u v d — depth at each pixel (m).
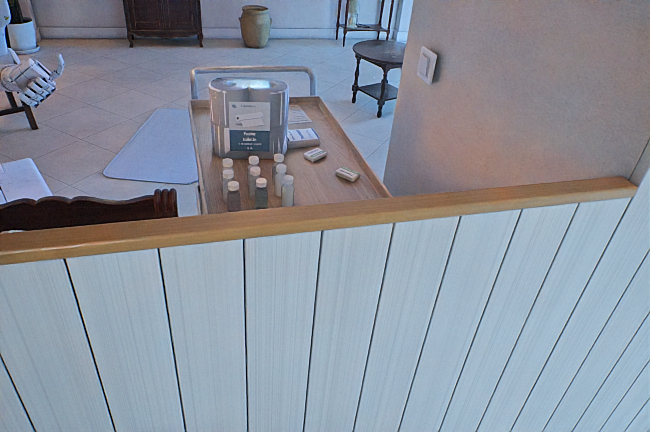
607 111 0.815
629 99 0.773
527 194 0.723
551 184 0.754
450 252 0.742
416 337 0.841
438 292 0.791
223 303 0.672
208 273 0.635
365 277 0.720
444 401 0.995
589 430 1.294
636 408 1.296
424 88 1.404
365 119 3.731
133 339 0.665
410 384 0.923
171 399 0.758
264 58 4.742
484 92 1.134
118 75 4.084
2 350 0.615
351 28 5.256
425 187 1.456
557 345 0.990
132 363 0.690
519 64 1.010
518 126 1.032
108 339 0.653
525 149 1.018
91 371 0.678
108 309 0.624
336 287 0.715
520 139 1.030
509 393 1.052
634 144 0.772
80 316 0.621
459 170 1.268
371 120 3.724
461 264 0.763
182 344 0.696
